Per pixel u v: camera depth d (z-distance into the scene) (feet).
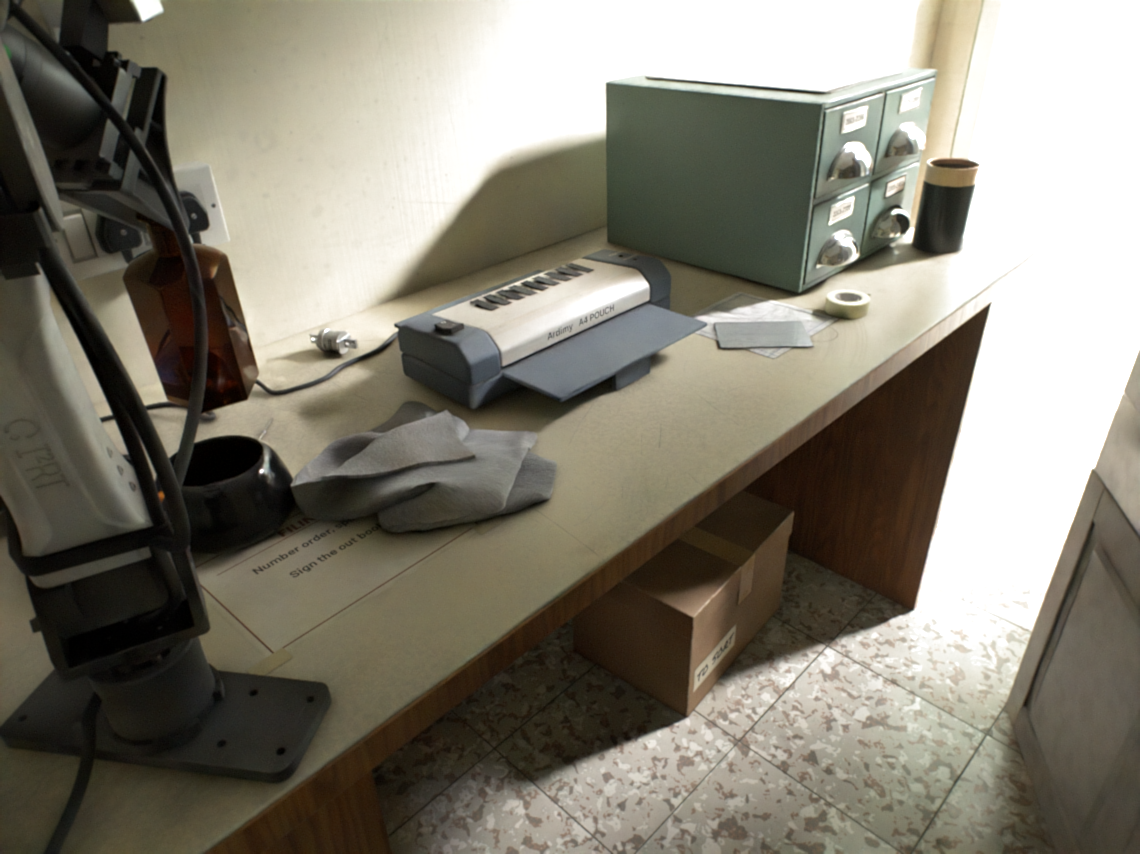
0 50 0.997
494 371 2.831
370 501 2.290
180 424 2.858
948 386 4.608
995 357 8.542
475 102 3.781
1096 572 3.737
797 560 5.882
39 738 1.679
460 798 4.334
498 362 2.832
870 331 3.318
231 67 2.968
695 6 4.634
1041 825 4.096
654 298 3.358
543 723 4.729
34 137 1.067
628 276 3.275
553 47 4.000
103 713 1.728
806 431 2.770
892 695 4.816
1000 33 6.632
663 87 3.752
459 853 4.072
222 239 3.056
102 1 1.881
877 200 3.896
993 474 6.721
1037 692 4.334
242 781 1.611
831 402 2.839
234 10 2.911
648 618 4.550
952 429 4.694
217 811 1.557
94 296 2.903
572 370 2.851
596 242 4.438
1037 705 4.278
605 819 4.200
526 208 4.237
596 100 4.331
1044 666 4.268
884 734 4.585
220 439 2.362
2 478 1.247
